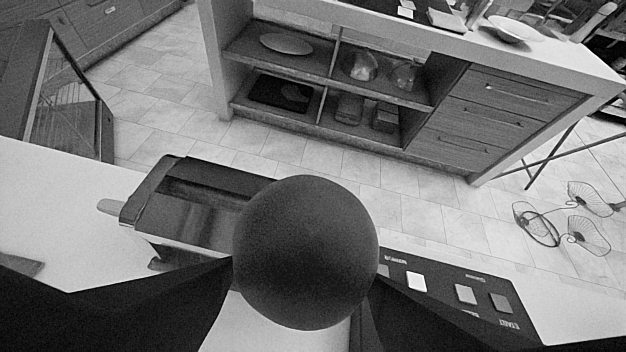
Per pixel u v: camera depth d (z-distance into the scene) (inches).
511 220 65.15
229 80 61.72
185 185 10.72
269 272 2.54
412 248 15.78
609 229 69.41
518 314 12.98
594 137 99.47
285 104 68.67
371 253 2.89
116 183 14.98
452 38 40.98
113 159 54.84
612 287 57.99
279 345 11.52
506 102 48.79
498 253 58.24
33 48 38.42
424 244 56.26
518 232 63.11
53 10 57.92
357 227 2.84
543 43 46.86
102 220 13.54
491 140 56.91
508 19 45.90
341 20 42.24
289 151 66.36
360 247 2.76
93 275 11.93
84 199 14.06
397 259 14.00
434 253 15.83
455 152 62.15
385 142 67.09
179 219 9.40
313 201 2.84
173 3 100.19
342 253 2.60
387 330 2.95
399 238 56.09
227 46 55.57
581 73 41.24
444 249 56.38
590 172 84.41
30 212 13.15
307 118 67.53
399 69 56.91
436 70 57.58
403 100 53.61
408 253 14.52
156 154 58.47
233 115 71.04
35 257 11.96
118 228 13.43
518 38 40.04
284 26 65.42
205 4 44.74
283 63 55.31
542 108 48.27
